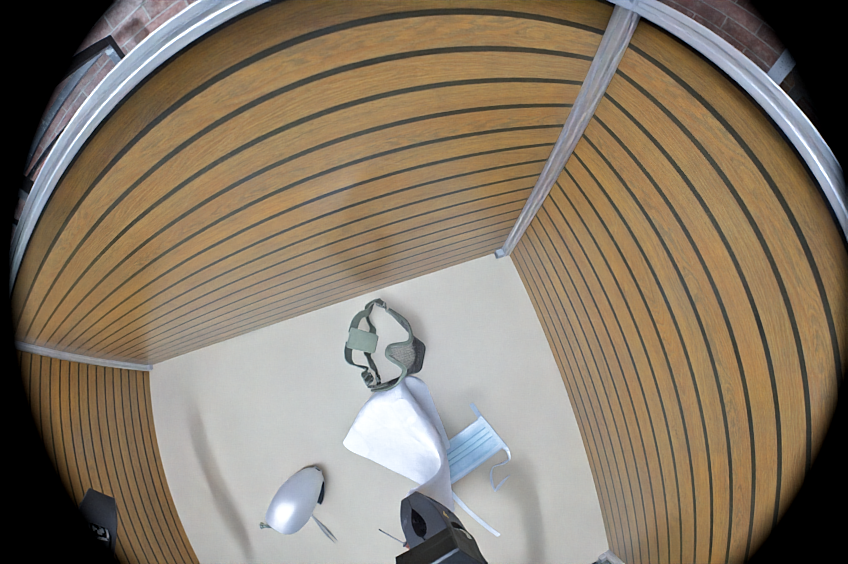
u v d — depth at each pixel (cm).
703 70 7.1
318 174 21.5
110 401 27.3
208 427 43.3
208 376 48.6
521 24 12.0
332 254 36.2
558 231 37.3
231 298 35.5
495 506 38.8
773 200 6.0
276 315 50.1
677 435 17.8
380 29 10.9
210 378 48.5
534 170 32.4
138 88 5.5
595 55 14.8
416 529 21.9
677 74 9.4
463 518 38.0
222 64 8.4
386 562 32.9
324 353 52.1
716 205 11.3
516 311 55.1
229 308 38.4
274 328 54.1
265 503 37.1
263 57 9.5
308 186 22.3
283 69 11.0
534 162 30.6
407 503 25.8
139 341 32.3
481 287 57.3
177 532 24.3
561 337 45.7
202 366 49.5
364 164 22.7
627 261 24.4
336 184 23.7
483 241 51.5
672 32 6.8
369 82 14.7
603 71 15.2
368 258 41.6
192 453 39.4
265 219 23.7
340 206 27.2
